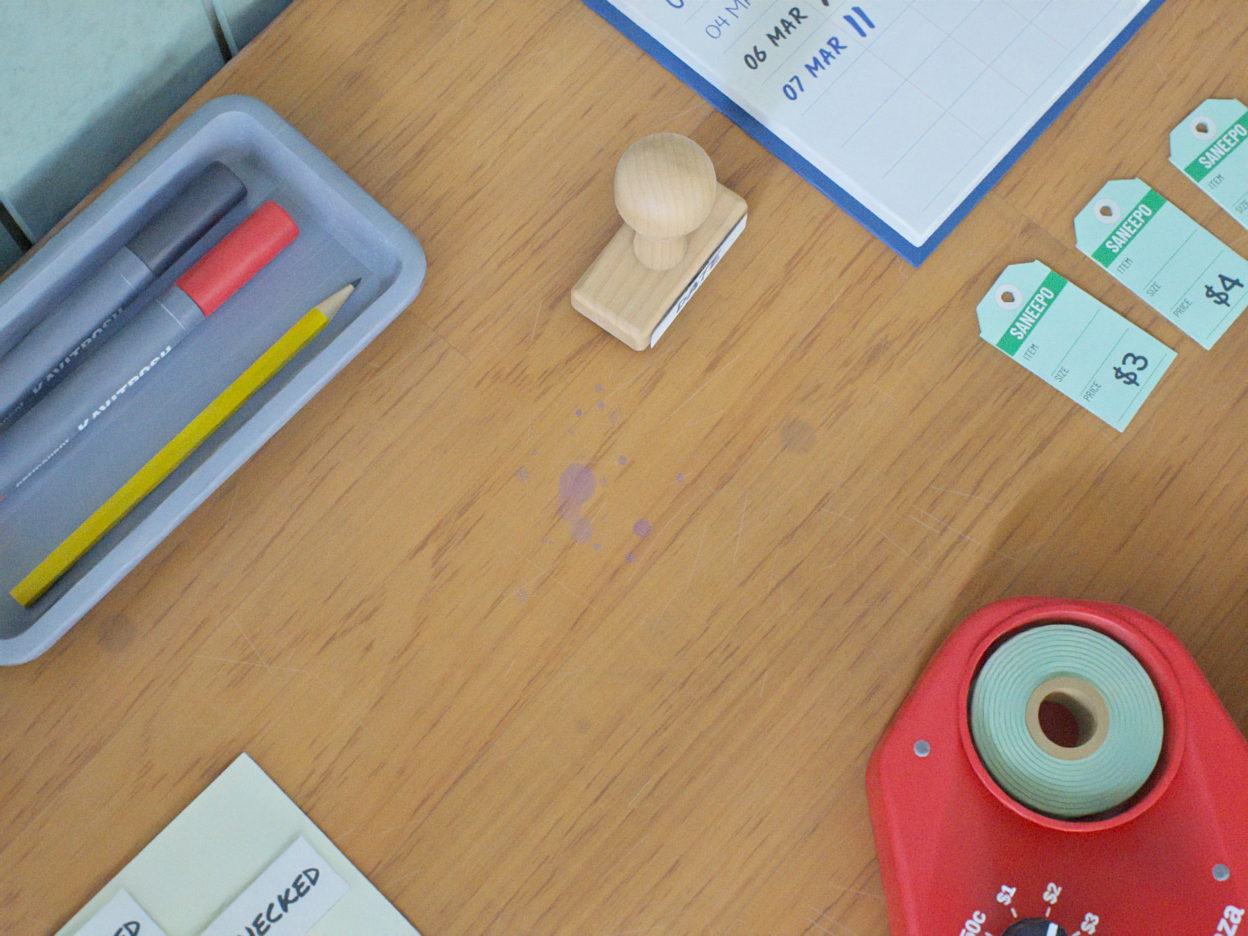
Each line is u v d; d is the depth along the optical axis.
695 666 0.573
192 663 0.573
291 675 0.572
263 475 0.592
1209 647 0.575
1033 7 0.633
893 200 0.610
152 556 0.584
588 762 0.564
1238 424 0.598
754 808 0.560
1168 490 0.591
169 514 0.565
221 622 0.577
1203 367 0.604
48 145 0.610
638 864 0.554
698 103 0.634
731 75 0.625
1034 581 0.582
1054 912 0.518
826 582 0.581
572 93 0.635
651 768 0.563
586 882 0.553
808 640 0.576
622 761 0.564
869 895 0.552
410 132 0.630
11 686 0.571
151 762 0.564
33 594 0.570
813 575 0.582
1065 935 0.505
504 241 0.618
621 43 0.641
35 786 0.561
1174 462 0.594
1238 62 0.639
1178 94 0.635
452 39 0.641
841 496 0.590
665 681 0.572
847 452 0.595
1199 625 0.577
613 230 0.619
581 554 0.584
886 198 0.611
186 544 0.585
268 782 0.561
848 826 0.558
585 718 0.568
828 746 0.565
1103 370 0.603
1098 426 0.598
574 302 0.599
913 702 0.538
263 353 0.601
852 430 0.597
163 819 0.558
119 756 0.564
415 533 0.586
